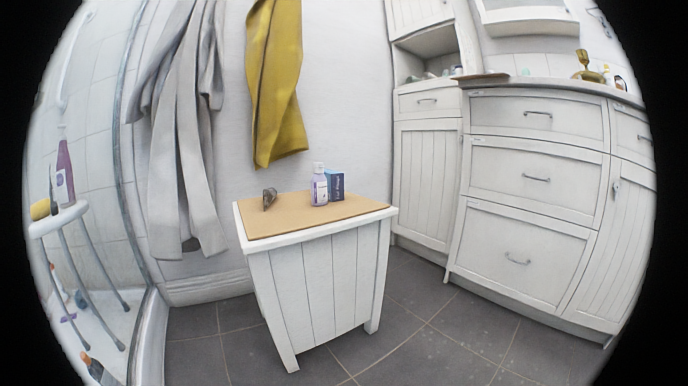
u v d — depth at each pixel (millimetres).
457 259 689
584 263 218
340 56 773
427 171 873
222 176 621
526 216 435
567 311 232
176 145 415
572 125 251
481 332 443
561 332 233
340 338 531
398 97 936
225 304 635
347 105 845
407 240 1086
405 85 897
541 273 372
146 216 470
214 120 566
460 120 676
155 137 370
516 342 332
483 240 587
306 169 799
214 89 487
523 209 451
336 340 522
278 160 728
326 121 806
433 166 840
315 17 660
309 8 632
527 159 419
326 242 377
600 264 153
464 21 588
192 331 454
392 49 902
